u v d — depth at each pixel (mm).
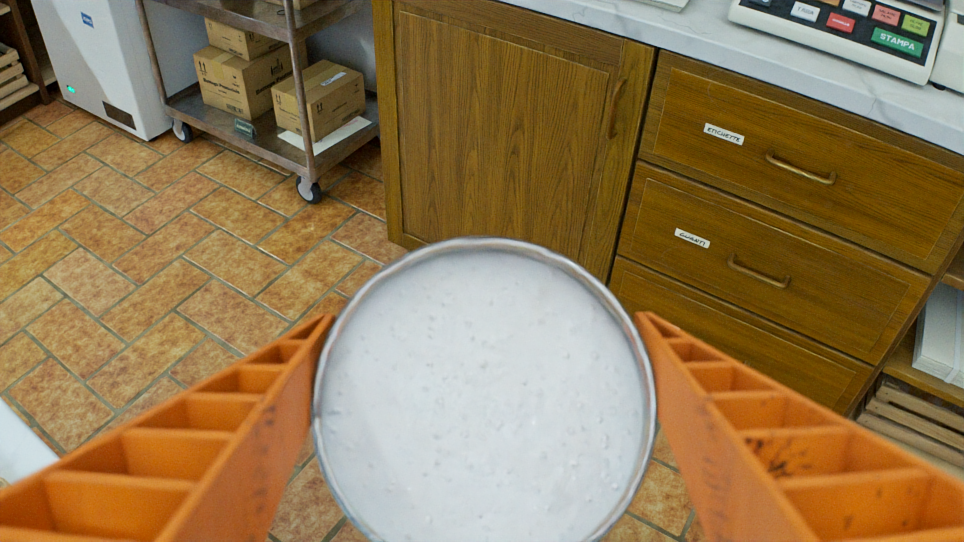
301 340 149
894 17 992
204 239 2023
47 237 2012
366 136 2156
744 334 1368
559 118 1319
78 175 2250
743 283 1298
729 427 103
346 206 2147
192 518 82
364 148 2382
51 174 2254
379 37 1453
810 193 1111
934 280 1085
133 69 2171
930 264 1053
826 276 1182
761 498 86
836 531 88
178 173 2261
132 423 106
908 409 1418
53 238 2009
